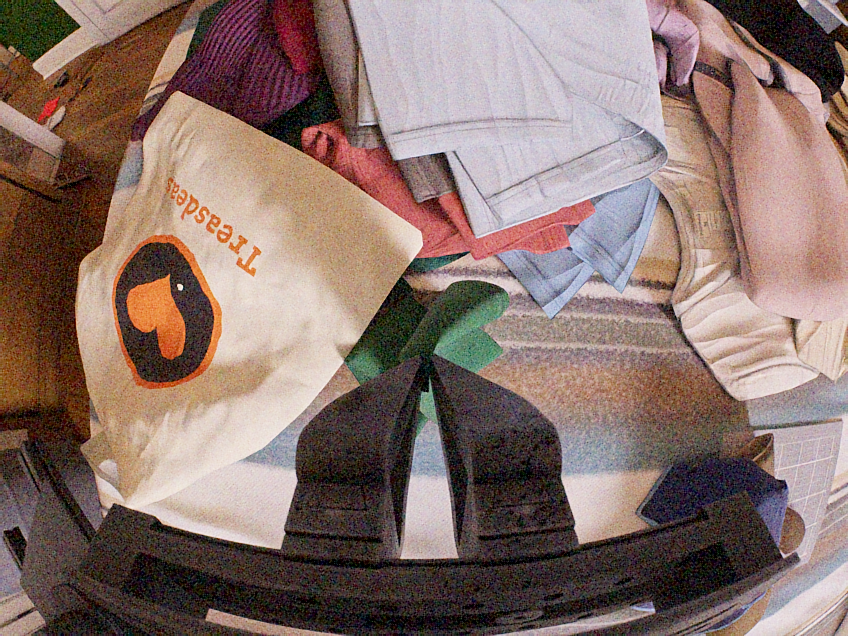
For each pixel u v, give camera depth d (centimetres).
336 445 7.0
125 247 30.2
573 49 22.7
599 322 29.0
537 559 5.4
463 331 15.4
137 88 115.6
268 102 28.1
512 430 7.1
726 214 26.8
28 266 84.5
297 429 29.7
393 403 9.0
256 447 28.6
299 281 27.1
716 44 24.6
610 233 28.2
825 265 20.0
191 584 6.4
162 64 37.1
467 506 7.4
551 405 28.6
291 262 26.9
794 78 20.1
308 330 29.1
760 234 22.9
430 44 21.4
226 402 26.8
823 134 21.4
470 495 7.0
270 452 29.6
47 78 132.4
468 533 7.3
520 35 22.4
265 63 28.2
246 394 27.3
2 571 35.5
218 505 29.3
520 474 6.7
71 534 24.8
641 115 23.8
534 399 28.7
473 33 21.7
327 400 29.8
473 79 22.8
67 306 105.4
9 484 52.5
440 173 25.7
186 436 25.7
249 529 28.9
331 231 25.5
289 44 25.9
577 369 28.7
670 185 27.8
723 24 24.6
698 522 5.4
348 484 6.9
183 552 5.2
